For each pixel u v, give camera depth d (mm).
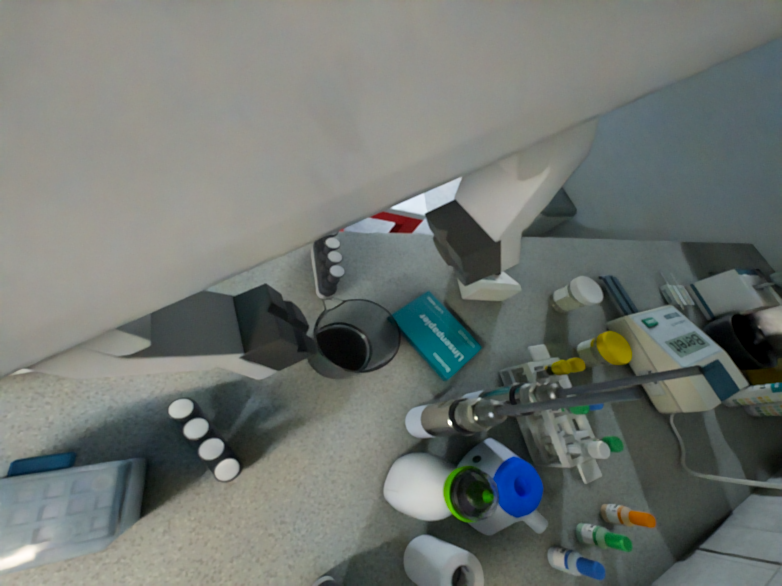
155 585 269
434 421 356
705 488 568
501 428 465
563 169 58
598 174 1799
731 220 1354
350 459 370
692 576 439
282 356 77
